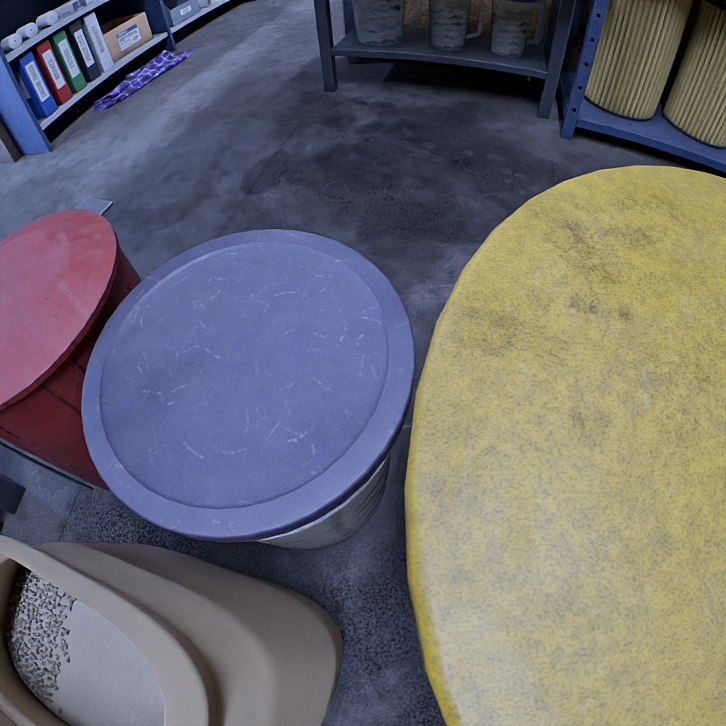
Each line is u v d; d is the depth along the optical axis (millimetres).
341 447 316
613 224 219
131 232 1005
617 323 183
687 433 153
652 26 826
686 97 996
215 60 1640
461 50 1172
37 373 340
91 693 262
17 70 1078
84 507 642
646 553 131
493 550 138
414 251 910
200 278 410
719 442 149
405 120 1212
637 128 1074
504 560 136
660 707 101
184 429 327
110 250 418
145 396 344
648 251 208
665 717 98
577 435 157
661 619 118
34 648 277
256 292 396
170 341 372
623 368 171
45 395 362
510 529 141
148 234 994
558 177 1047
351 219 972
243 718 241
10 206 1166
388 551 604
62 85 1292
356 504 429
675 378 167
